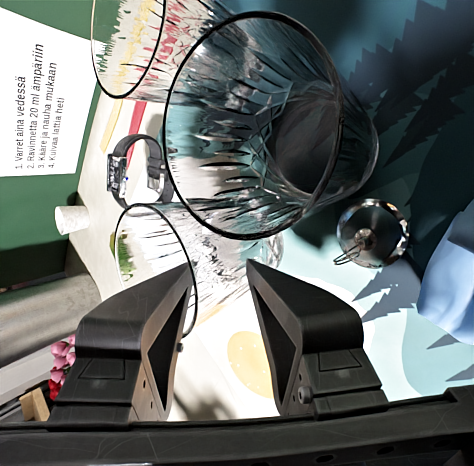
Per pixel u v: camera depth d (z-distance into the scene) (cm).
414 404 6.0
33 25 23.0
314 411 5.8
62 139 34.4
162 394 9.1
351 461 5.4
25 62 24.8
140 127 28.1
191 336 28.9
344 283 16.2
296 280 10.4
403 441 5.1
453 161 11.4
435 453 6.6
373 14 12.2
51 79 27.5
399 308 14.2
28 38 23.5
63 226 41.9
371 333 15.5
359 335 7.0
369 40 12.6
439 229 12.3
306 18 14.4
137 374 6.2
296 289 9.4
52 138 33.2
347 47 13.4
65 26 24.6
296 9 14.6
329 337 6.9
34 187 37.3
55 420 5.2
